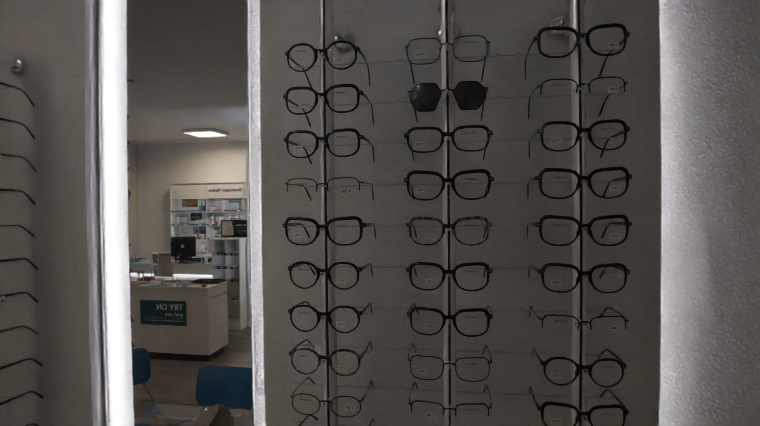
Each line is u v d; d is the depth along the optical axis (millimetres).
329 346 839
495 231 931
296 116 991
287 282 1000
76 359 1086
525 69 880
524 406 927
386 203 964
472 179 772
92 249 1093
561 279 752
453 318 780
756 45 930
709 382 954
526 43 915
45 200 1092
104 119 1164
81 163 1075
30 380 1108
